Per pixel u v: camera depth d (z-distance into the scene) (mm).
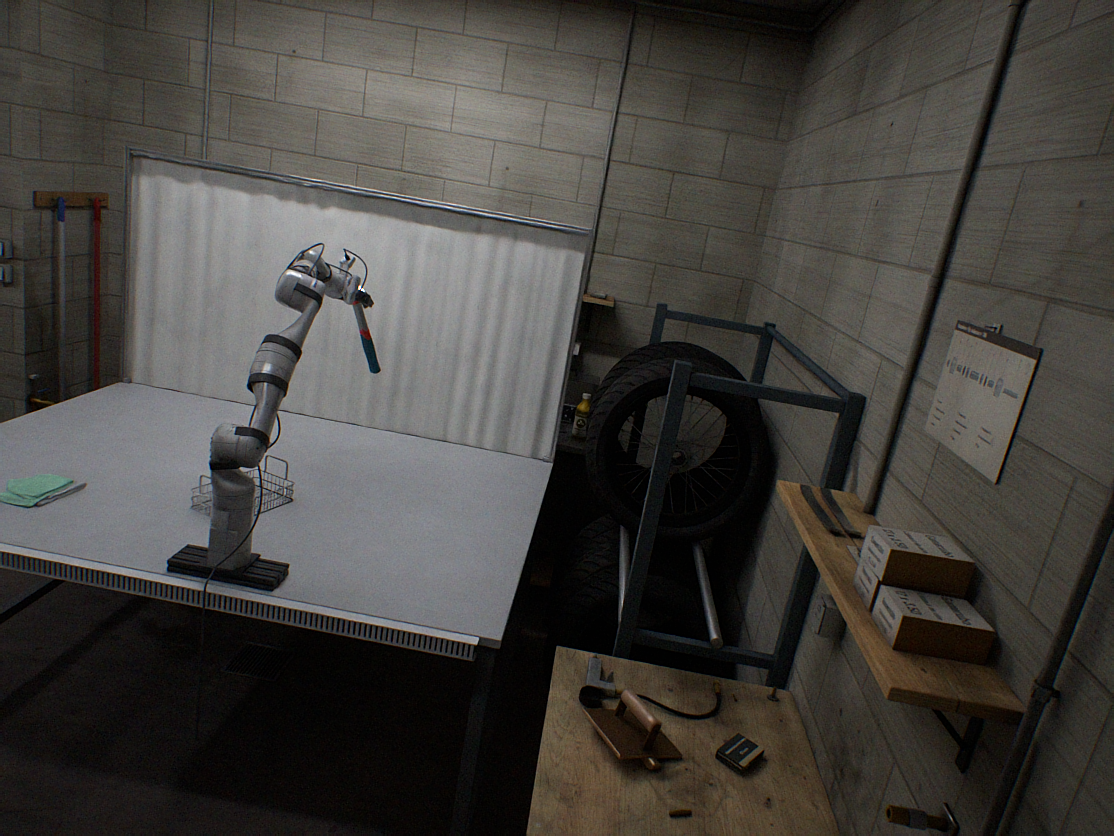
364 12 3406
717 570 3193
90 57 3401
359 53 3450
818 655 1838
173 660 2854
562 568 3126
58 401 3605
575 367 3729
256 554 1905
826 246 2441
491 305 2911
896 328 1730
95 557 1839
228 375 3060
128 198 2892
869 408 1805
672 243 3550
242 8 3440
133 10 3478
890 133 2021
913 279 1684
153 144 3619
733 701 1888
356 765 2513
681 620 2534
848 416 1846
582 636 3002
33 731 2421
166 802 2252
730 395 2482
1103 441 972
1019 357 1193
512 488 2702
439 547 2185
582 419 3340
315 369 3024
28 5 3018
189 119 3578
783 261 3028
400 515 2342
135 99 3574
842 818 1536
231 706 2675
